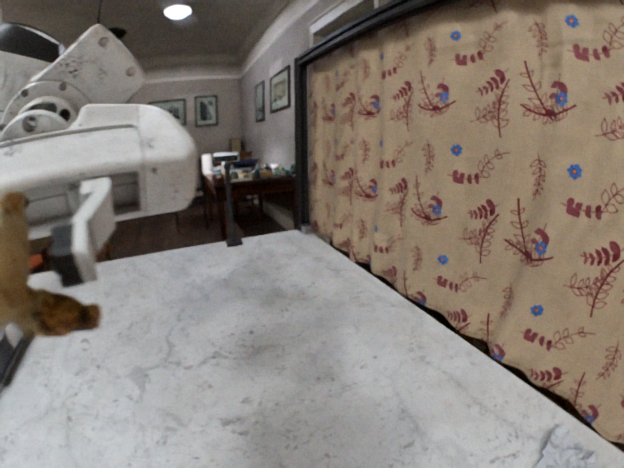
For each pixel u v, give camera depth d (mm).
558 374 287
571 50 193
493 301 433
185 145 122
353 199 817
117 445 239
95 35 104
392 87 566
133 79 143
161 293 645
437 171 498
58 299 63
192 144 127
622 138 169
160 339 479
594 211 235
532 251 338
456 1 320
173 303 606
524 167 339
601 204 221
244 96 4393
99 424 262
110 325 495
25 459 137
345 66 709
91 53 110
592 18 139
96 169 91
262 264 824
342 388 389
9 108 87
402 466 249
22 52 92
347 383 399
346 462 264
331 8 1596
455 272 513
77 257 66
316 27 1862
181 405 337
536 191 328
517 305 366
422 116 500
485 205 416
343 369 430
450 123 444
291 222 3113
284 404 359
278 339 506
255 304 620
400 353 458
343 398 370
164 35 2822
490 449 240
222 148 4884
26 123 85
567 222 276
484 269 432
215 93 4455
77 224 72
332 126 870
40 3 934
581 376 249
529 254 346
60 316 61
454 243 506
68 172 82
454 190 479
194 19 2549
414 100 516
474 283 456
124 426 274
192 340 487
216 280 725
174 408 329
